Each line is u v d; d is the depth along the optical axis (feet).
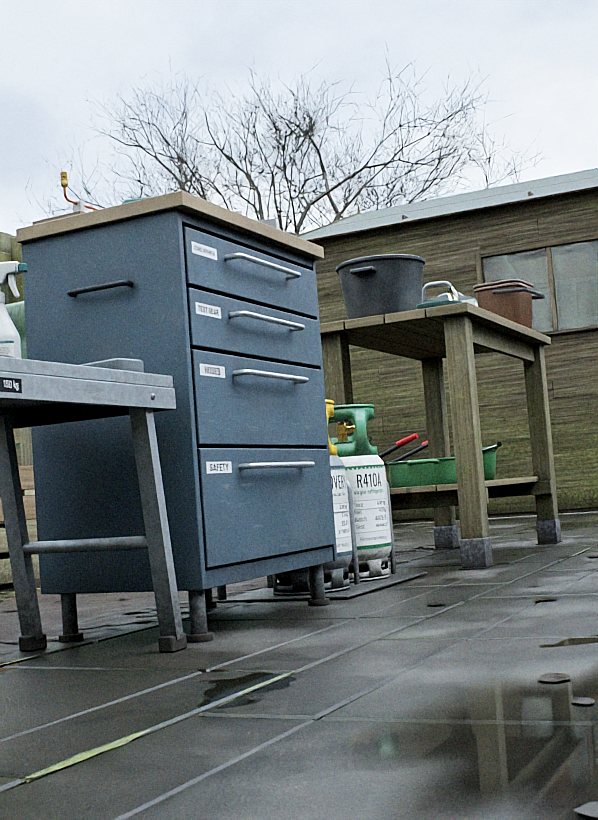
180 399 6.698
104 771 3.552
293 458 7.854
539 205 22.683
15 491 6.752
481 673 4.847
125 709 4.634
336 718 4.155
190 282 6.784
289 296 8.055
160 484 6.313
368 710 4.238
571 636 5.728
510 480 12.265
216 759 3.615
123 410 6.634
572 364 22.287
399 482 11.515
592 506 22.017
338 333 11.297
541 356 13.551
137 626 7.779
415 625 6.689
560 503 22.317
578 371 22.227
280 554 7.834
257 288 7.600
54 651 6.716
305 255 8.394
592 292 32.436
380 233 24.299
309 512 8.007
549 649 5.350
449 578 9.606
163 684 5.209
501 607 7.256
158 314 6.789
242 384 7.268
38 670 5.924
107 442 6.939
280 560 7.573
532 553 11.972
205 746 3.819
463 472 10.646
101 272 6.999
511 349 12.538
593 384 22.078
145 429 6.262
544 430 13.452
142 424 6.268
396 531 20.349
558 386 22.403
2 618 9.064
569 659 5.015
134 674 5.564
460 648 5.620
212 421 6.864
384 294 11.243
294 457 7.870
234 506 7.011
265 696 4.701
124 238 6.925
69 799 3.229
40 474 7.179
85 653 6.510
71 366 5.604
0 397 5.087
